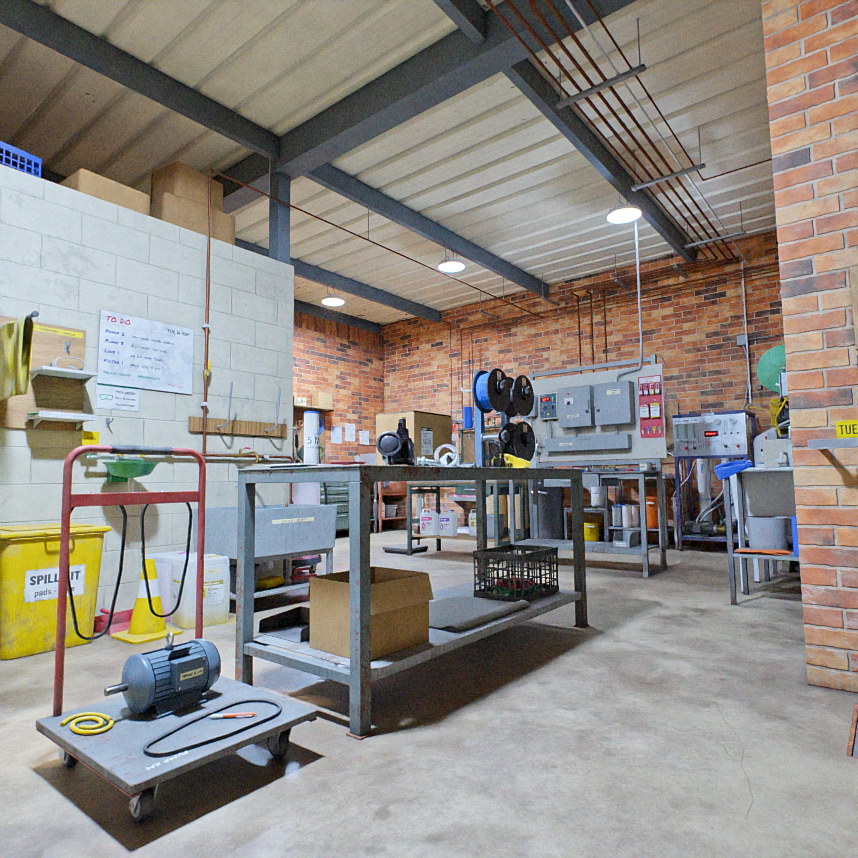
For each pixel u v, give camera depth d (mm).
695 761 1647
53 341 3298
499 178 5294
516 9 3023
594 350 7733
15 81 3941
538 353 8256
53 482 3268
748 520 3813
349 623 2024
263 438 4383
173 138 4617
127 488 3582
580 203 5849
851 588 2163
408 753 1718
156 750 1464
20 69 3828
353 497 1903
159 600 3107
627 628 3110
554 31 3237
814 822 1351
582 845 1277
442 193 5557
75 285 3425
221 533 3601
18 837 1332
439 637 2279
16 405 3138
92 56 3524
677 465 6413
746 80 4025
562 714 1988
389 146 4764
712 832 1318
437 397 9353
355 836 1320
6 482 3095
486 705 2075
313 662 2000
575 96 3679
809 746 1730
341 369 9358
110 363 3539
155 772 1353
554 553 3173
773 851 1248
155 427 3743
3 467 3089
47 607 2806
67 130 4494
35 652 2765
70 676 2448
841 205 2256
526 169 5200
